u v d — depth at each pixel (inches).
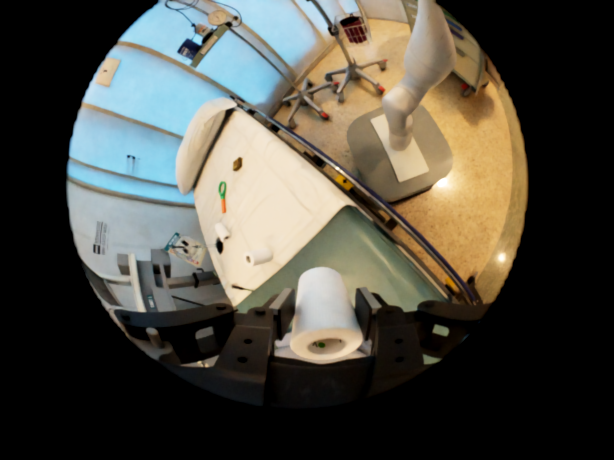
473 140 19.47
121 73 13.05
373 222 15.20
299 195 15.22
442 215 23.45
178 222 51.64
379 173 23.84
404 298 7.73
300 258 13.85
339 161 41.10
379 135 24.42
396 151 22.26
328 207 13.15
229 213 22.04
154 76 23.54
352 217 12.48
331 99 46.50
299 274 13.52
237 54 35.77
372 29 40.31
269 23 32.03
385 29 36.39
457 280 7.68
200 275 30.40
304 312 2.80
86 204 14.36
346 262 11.34
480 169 18.01
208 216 26.53
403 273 8.72
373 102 37.69
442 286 8.88
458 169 22.26
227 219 22.13
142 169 37.49
